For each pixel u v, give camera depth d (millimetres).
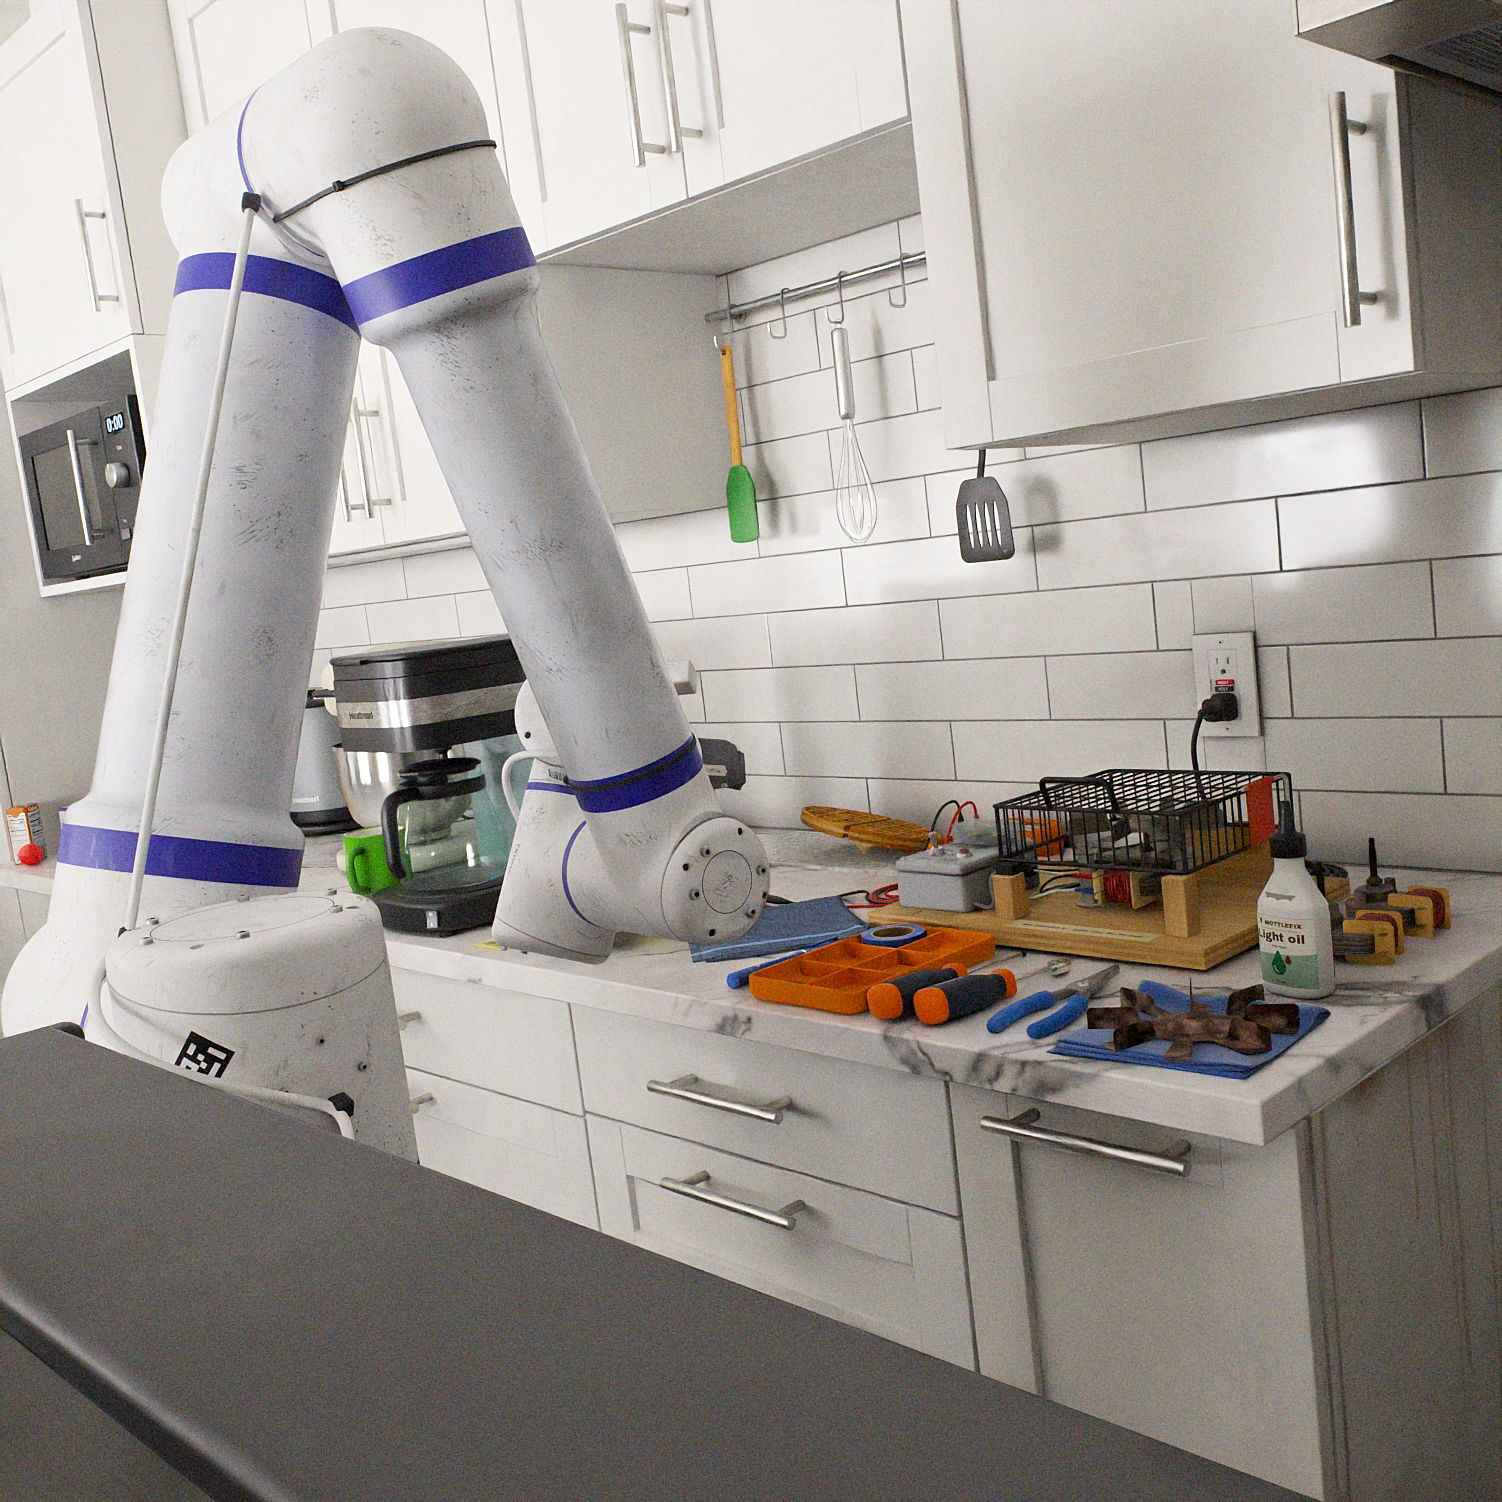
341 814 2641
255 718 1030
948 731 1944
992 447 1492
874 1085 1296
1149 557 1699
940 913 1487
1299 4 992
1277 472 1577
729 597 2186
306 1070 858
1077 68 1308
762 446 2089
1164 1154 1062
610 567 1068
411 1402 215
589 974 1500
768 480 2092
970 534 1867
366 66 938
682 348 2059
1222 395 1256
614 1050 1552
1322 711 1587
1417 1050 1153
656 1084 1448
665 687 1106
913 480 1915
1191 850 1383
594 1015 1566
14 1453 293
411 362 1013
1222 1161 1066
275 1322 244
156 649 1014
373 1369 225
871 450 1954
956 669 1918
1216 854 1515
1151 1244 1132
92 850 993
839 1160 1343
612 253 1882
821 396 1998
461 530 2057
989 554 1772
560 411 1043
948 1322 1282
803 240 1931
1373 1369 1103
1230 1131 1006
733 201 1685
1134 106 1277
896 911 1515
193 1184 309
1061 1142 1112
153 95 2365
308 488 1057
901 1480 184
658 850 1112
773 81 1549
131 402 2405
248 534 1027
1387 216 1140
